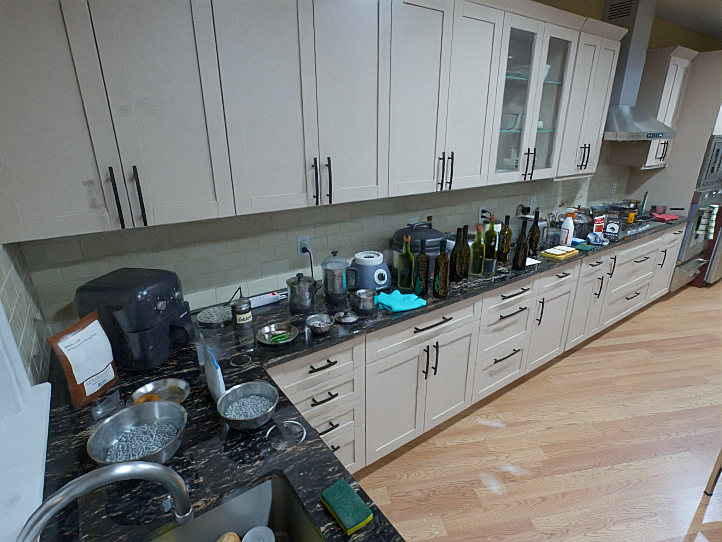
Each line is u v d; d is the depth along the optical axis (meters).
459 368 2.221
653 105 3.419
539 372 2.920
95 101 1.173
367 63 1.668
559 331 2.845
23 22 1.047
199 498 0.893
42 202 1.173
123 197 1.283
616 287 3.245
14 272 1.215
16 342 1.041
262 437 1.071
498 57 2.097
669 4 3.247
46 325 1.529
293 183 1.624
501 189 2.949
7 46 1.042
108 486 0.924
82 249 1.527
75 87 1.144
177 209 1.387
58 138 1.154
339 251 2.243
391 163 1.879
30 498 0.707
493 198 2.924
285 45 1.453
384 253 2.446
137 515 0.854
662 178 3.910
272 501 1.000
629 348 3.236
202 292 1.848
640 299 3.669
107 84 1.179
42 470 0.773
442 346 2.070
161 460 0.927
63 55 1.110
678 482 2.000
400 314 1.790
